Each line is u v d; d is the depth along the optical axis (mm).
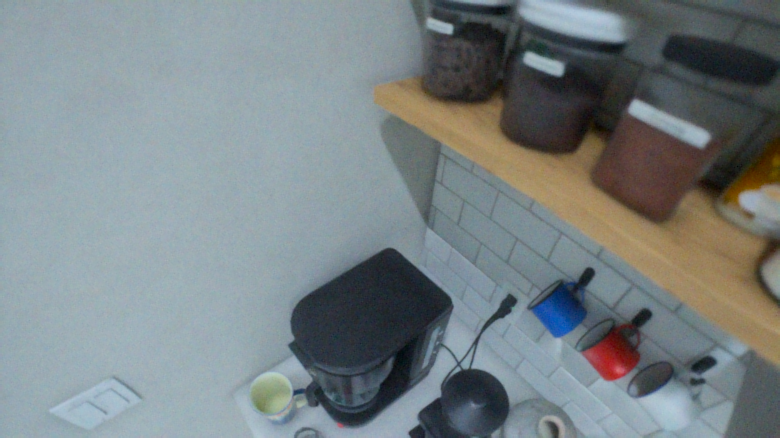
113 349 516
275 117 483
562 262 635
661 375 538
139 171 399
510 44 533
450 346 946
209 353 683
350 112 564
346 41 480
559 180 359
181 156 425
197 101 399
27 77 276
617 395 640
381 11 483
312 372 596
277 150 518
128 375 568
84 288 428
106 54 307
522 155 391
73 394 508
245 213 547
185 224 486
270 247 627
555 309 602
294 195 593
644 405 502
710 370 469
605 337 543
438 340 727
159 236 467
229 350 720
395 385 822
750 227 308
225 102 423
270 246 625
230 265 589
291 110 493
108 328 489
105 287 450
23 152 304
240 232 563
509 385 866
